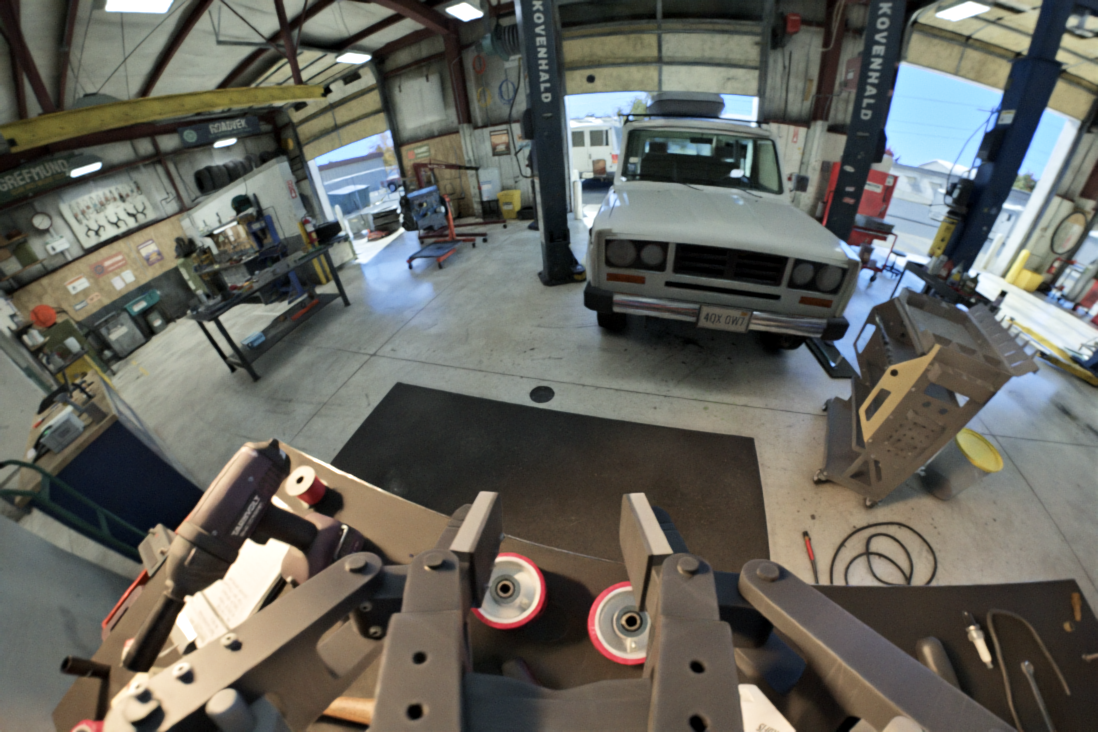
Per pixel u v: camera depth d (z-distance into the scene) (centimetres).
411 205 383.8
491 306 330.5
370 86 547.1
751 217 167.7
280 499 50.1
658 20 353.9
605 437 185.1
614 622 30.0
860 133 163.4
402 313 343.4
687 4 333.9
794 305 159.0
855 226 291.3
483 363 254.1
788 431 168.2
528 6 179.5
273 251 401.9
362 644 5.4
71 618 39.7
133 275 428.5
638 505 9.4
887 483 105.1
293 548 34.0
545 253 343.5
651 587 6.7
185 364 330.2
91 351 306.5
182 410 242.6
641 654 26.3
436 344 283.6
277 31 312.7
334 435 203.8
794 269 146.5
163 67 239.4
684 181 381.4
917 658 18.6
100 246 347.6
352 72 509.5
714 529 131.3
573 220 598.3
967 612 19.4
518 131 569.3
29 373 162.7
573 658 30.1
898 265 379.9
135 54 185.5
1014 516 79.5
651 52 396.2
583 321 289.8
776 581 5.1
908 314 95.5
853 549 104.9
